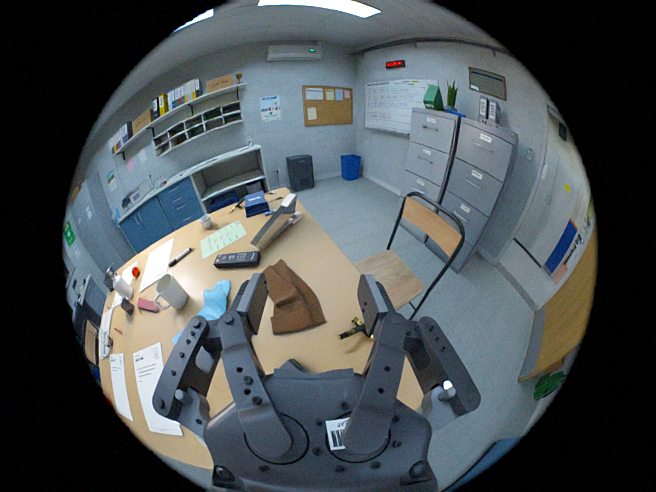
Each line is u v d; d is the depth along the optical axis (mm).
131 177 1009
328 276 459
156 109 636
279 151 2287
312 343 328
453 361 50
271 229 539
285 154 2369
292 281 440
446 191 1141
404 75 1199
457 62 506
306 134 2298
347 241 1703
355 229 1842
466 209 1024
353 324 358
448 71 702
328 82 1775
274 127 1987
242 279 455
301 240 570
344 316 373
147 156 1065
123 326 239
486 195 813
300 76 1546
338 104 2121
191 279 449
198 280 447
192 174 1409
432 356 57
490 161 666
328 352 313
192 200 1550
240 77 1101
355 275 458
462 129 736
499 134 495
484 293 1125
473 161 796
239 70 1077
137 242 1238
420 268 1412
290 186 2781
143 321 295
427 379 56
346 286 434
